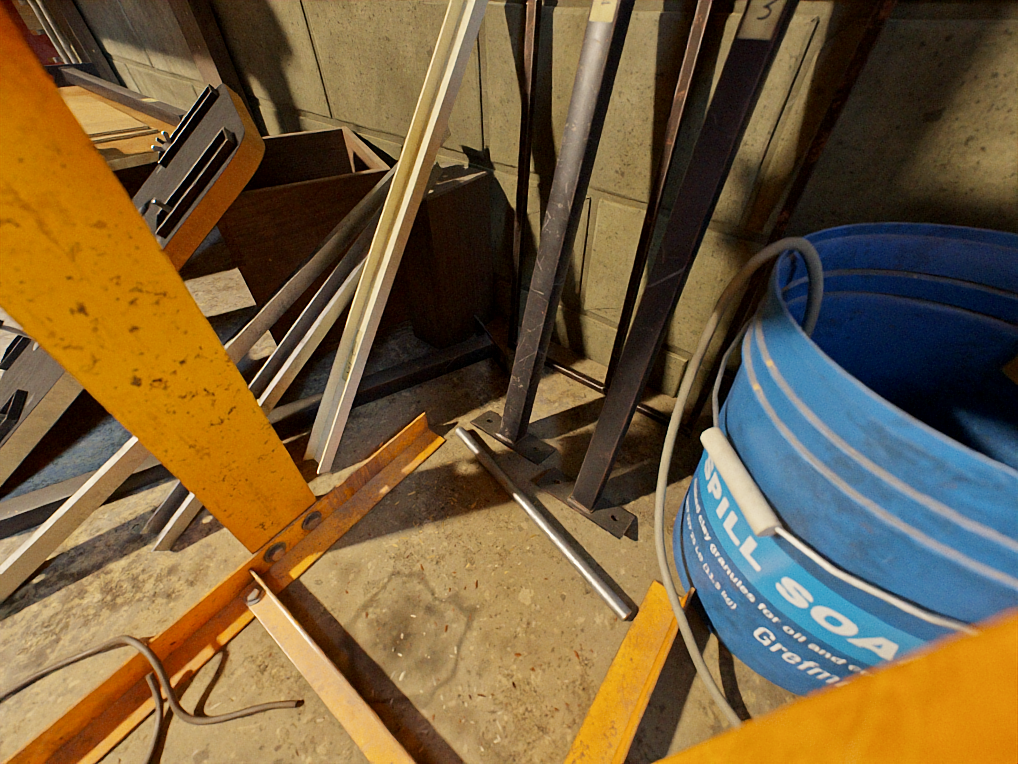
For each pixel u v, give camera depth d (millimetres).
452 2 502
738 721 405
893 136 395
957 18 345
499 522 563
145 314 311
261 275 665
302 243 668
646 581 509
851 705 105
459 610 486
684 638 431
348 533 551
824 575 305
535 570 518
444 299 724
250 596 482
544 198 661
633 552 535
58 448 646
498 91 609
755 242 516
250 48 899
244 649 458
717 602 435
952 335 407
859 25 372
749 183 483
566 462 632
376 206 607
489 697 428
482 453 624
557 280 522
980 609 246
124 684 425
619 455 641
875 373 461
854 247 382
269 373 573
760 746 140
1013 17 331
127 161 876
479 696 429
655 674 409
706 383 599
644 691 416
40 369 587
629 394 478
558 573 516
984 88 352
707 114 365
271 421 637
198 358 353
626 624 476
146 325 315
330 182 636
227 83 950
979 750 70
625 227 606
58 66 1267
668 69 470
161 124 1047
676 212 399
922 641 286
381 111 769
